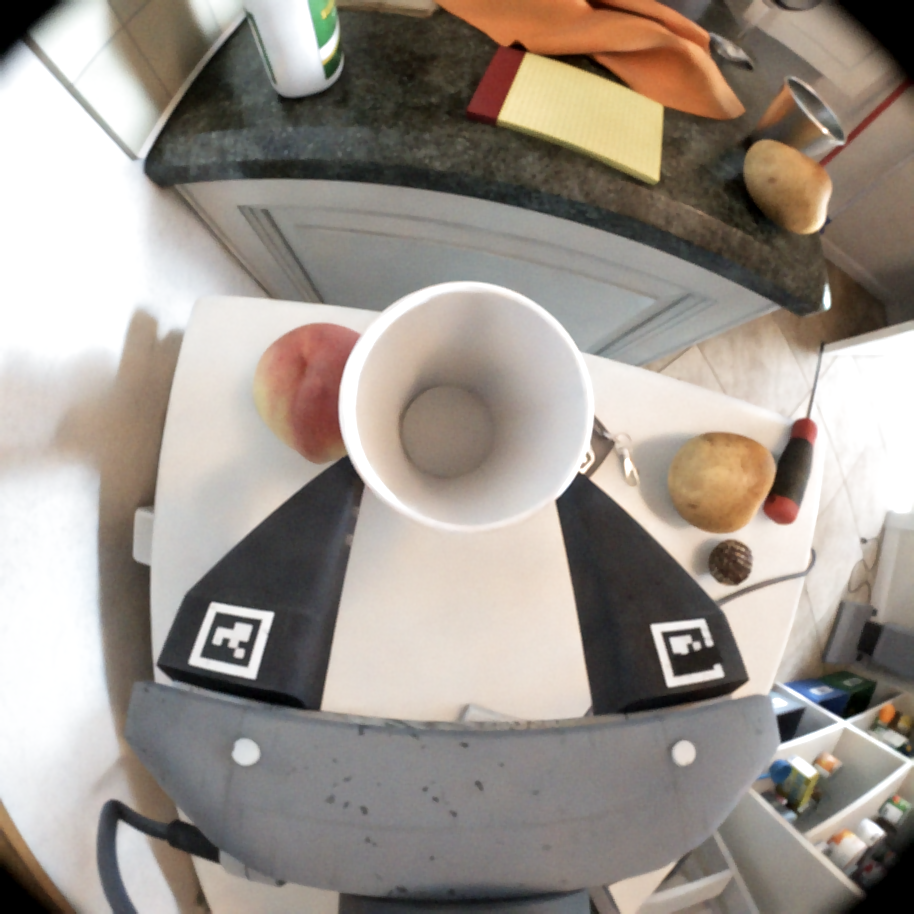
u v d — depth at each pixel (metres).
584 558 0.121
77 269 0.190
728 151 0.230
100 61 0.105
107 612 0.279
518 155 0.221
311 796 0.054
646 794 0.055
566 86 0.213
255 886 0.263
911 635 0.851
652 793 0.055
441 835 0.051
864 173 0.681
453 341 0.189
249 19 0.129
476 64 0.217
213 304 0.266
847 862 0.277
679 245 0.249
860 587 1.247
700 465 0.237
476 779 0.060
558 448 0.159
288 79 0.185
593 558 0.116
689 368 1.175
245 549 0.108
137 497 0.325
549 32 0.215
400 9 0.212
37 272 0.154
